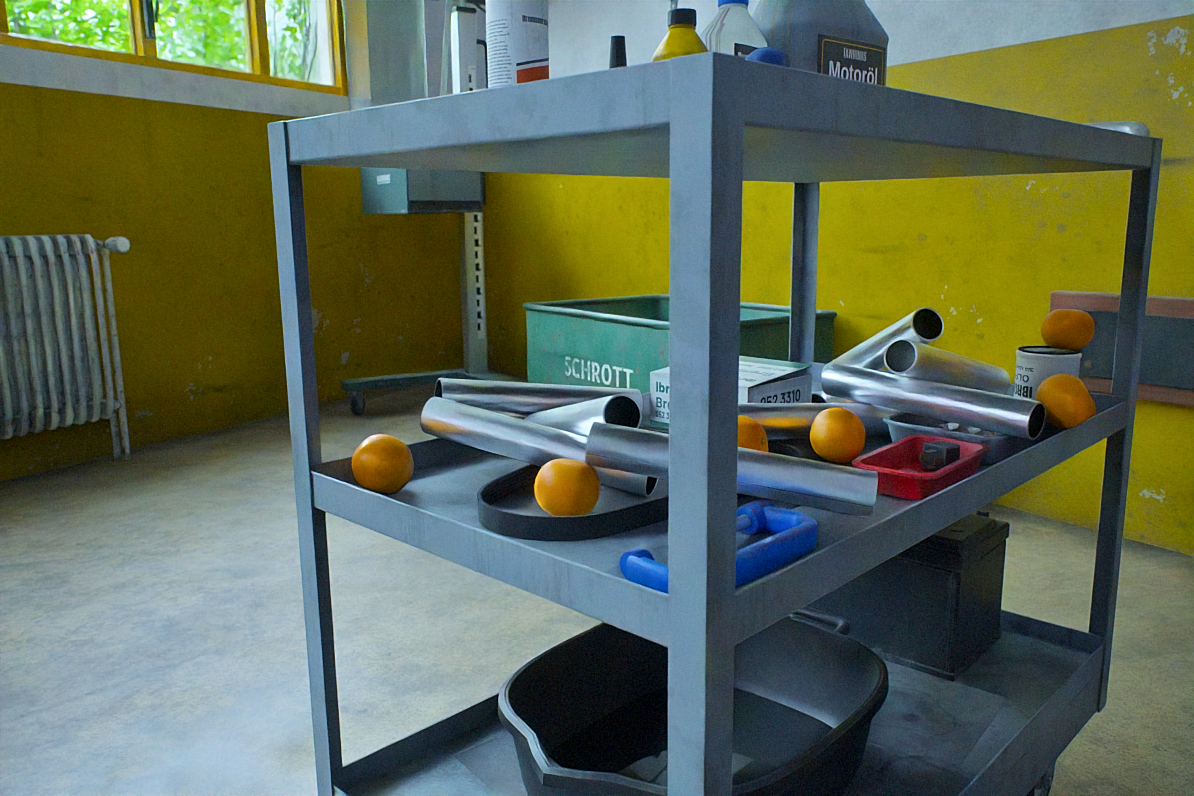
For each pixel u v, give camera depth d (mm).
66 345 2962
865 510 787
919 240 2700
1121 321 1191
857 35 1258
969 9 2489
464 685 1616
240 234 3655
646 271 3779
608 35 3805
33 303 2861
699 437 543
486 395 1067
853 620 1288
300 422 877
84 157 3085
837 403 1081
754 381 1071
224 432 3585
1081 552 2217
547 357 3219
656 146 684
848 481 787
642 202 3748
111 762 1398
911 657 1238
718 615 569
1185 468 2177
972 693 1174
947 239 2624
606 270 4009
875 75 1299
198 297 3512
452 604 1957
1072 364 1168
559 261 4310
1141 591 1985
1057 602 1934
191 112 3421
